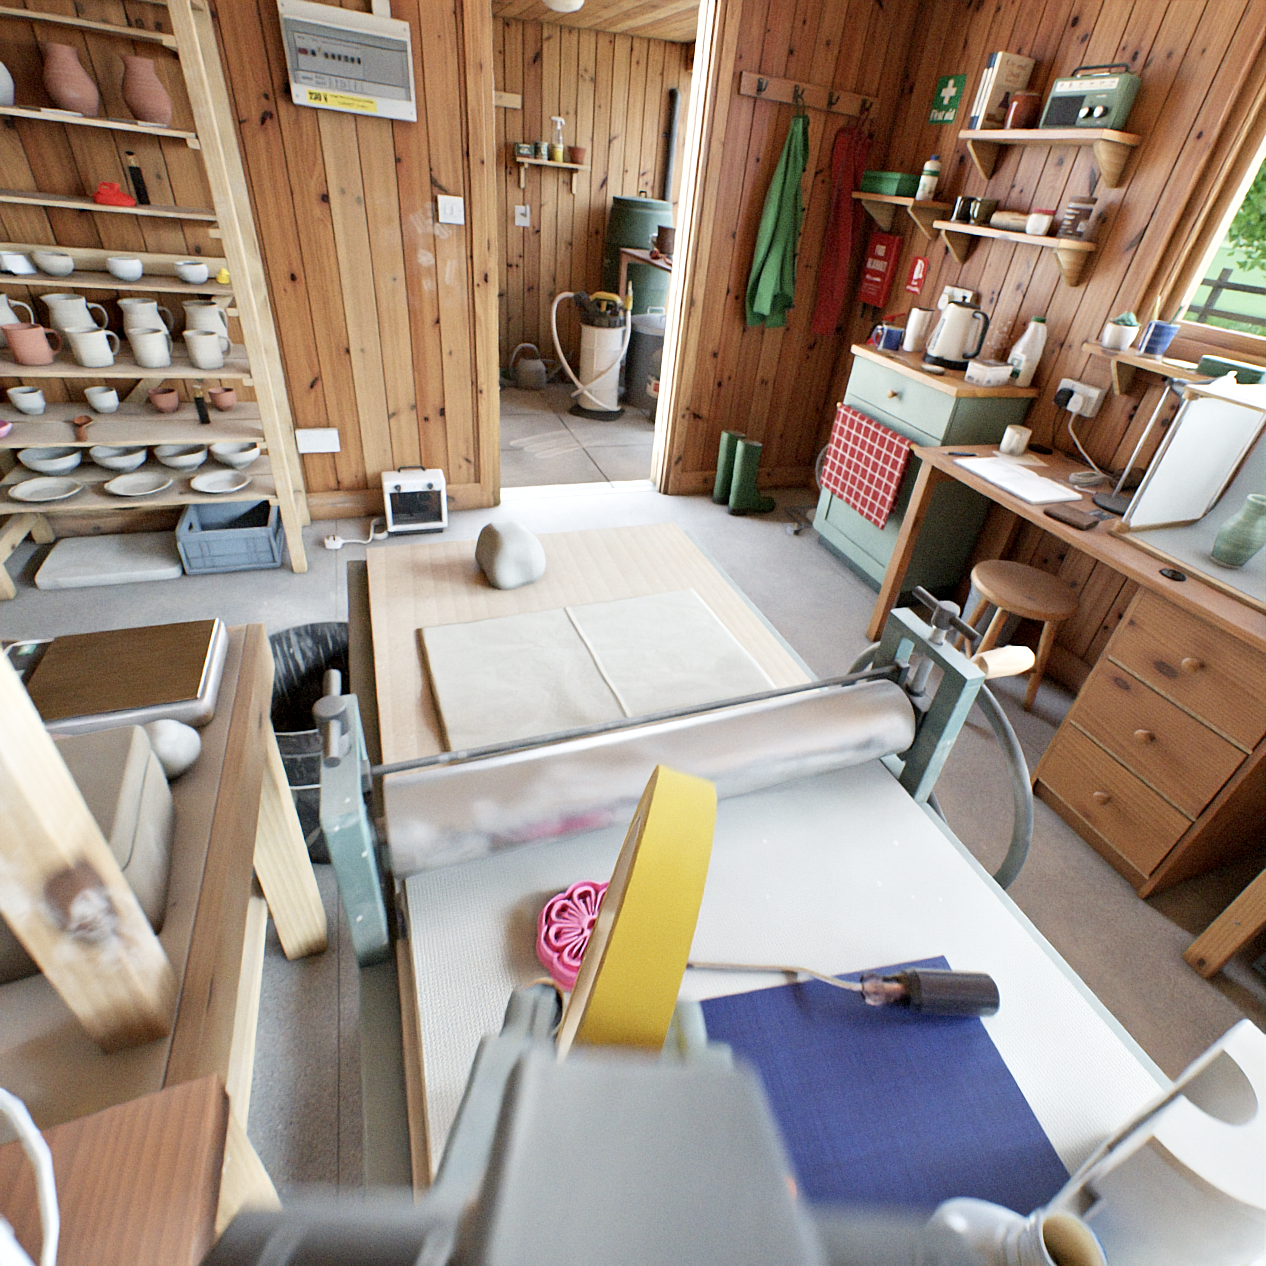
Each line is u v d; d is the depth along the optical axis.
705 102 2.569
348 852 0.455
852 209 2.892
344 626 1.553
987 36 2.404
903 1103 0.462
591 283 5.027
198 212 2.033
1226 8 1.768
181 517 2.392
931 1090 0.471
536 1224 0.058
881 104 2.795
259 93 2.076
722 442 3.240
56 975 0.478
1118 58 2.017
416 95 2.217
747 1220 0.061
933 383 2.312
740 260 2.929
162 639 0.898
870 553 2.770
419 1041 0.463
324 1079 1.170
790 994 0.516
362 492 2.842
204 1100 0.449
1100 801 1.702
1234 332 1.871
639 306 4.763
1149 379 2.026
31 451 2.254
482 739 0.717
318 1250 0.078
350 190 2.286
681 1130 0.072
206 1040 0.566
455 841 0.522
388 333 2.566
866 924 0.574
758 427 3.433
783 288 2.885
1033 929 0.622
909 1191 0.422
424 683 0.786
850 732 0.662
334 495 2.801
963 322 2.398
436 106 2.252
